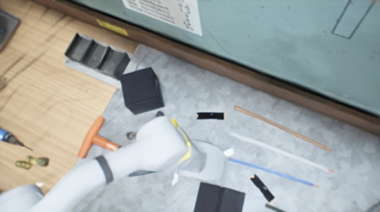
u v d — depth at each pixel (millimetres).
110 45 1016
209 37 786
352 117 820
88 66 971
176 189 881
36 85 1016
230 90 942
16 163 932
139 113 947
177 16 757
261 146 882
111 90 983
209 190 841
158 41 933
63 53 1037
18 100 1008
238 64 910
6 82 1031
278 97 918
